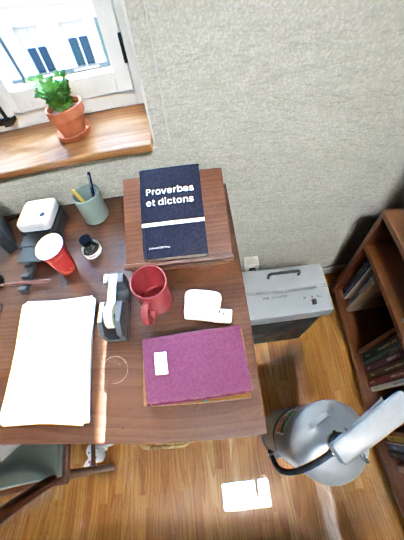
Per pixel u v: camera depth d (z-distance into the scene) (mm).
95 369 594
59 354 600
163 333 632
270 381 1230
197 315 626
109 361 603
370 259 986
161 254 643
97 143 745
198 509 971
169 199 660
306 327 1167
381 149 801
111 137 754
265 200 983
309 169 868
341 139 768
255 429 511
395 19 513
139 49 529
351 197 993
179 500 991
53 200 758
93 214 777
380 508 935
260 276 1064
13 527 980
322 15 497
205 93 633
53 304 669
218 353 530
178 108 662
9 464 711
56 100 647
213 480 1024
